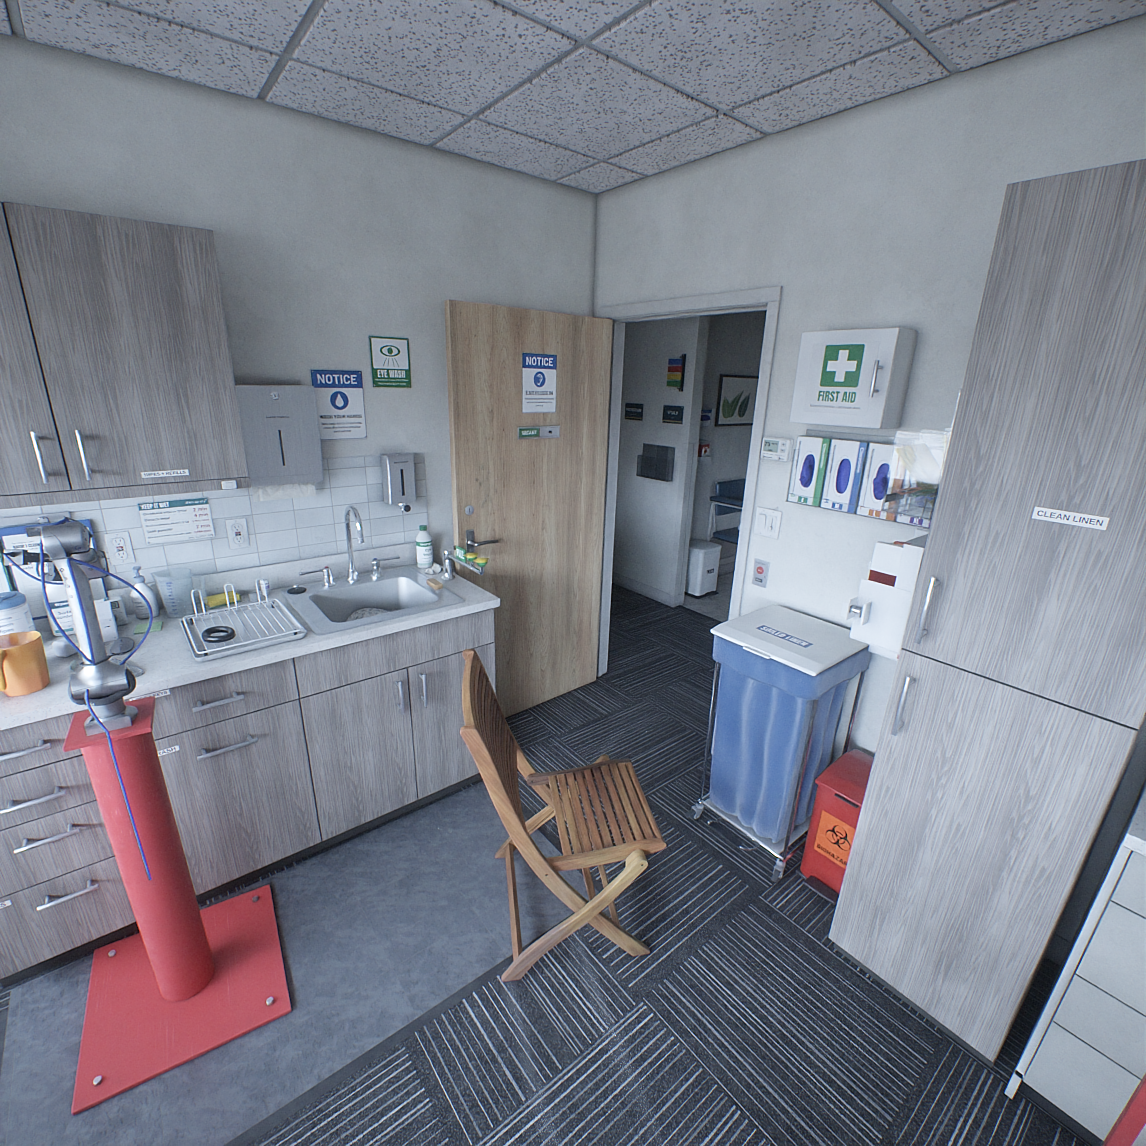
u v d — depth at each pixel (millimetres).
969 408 1212
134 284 1536
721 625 2088
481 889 2015
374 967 1730
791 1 1294
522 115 1915
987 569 1242
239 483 1833
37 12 1365
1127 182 960
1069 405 1081
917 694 1410
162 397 1645
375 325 2266
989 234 1588
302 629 1894
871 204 1810
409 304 2326
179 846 1522
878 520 1984
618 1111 1396
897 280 1795
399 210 2203
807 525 2198
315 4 1360
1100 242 1002
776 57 1524
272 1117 1357
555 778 1987
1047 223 1054
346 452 2332
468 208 2366
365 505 2441
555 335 2606
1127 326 996
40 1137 1293
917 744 1432
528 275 2621
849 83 1641
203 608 1926
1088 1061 1257
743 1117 1388
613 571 5160
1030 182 1061
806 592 2254
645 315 2635
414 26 1430
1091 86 1367
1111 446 1044
